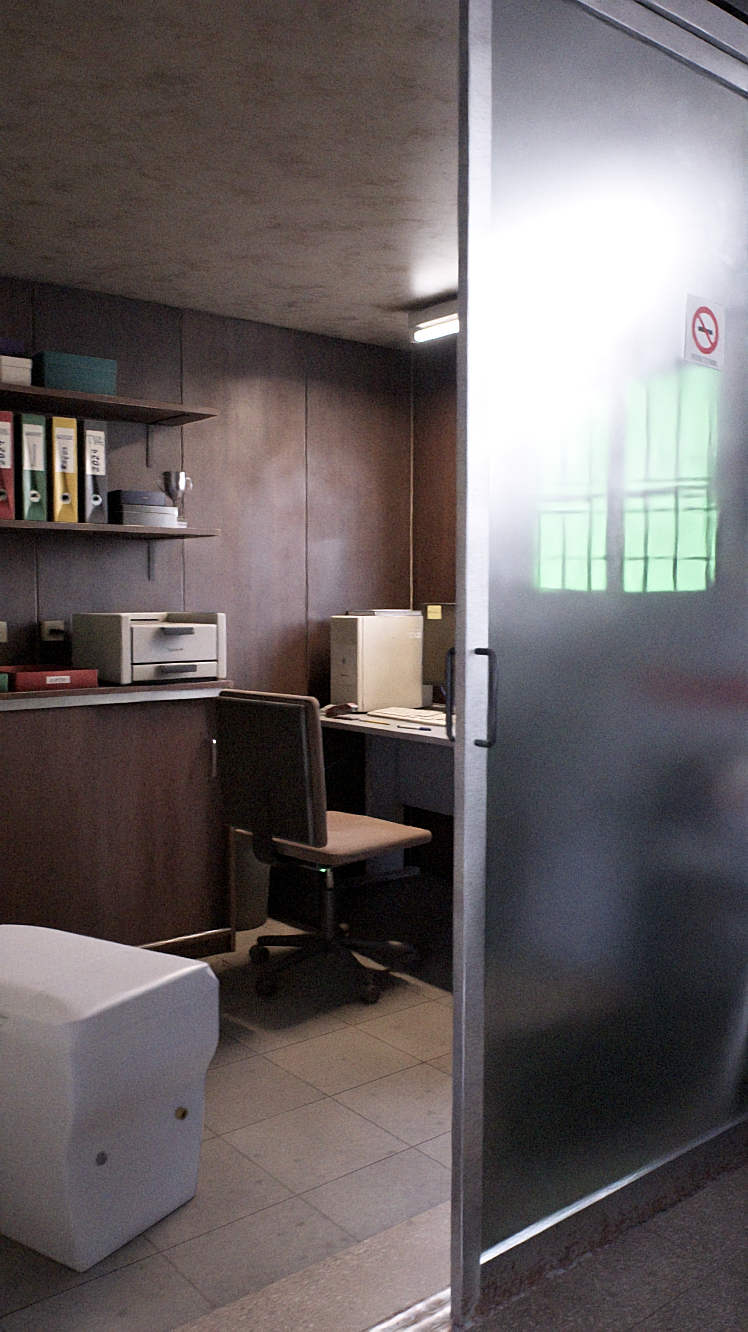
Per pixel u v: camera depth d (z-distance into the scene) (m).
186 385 3.827
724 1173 2.159
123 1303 1.758
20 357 3.231
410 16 1.872
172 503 3.820
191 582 3.886
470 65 1.553
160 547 3.800
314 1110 2.440
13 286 3.417
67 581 3.591
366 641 4.042
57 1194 1.820
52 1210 1.838
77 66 2.047
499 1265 1.741
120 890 3.313
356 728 3.725
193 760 3.450
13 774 3.052
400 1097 2.505
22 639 3.505
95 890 3.232
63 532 3.411
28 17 1.867
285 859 3.179
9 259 3.235
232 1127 2.360
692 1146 2.083
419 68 2.061
